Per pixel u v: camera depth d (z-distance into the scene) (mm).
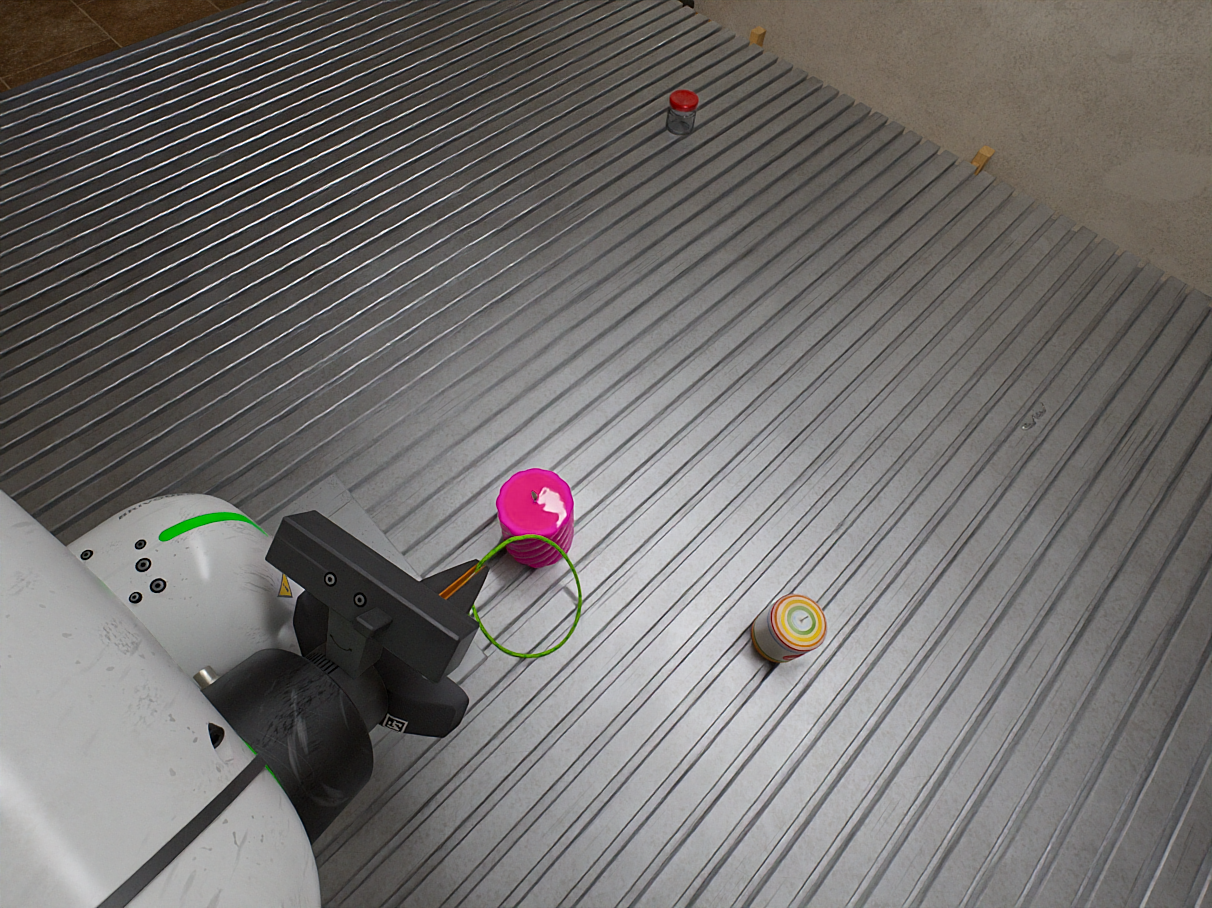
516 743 545
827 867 514
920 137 985
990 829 526
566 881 498
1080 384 774
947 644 600
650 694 580
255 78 996
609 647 587
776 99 1021
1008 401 743
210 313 773
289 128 939
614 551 634
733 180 919
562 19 1114
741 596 617
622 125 972
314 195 877
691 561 631
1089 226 1402
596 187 900
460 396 718
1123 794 543
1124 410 742
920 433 717
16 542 168
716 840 515
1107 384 760
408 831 520
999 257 861
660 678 587
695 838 515
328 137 939
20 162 881
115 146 905
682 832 527
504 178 902
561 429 712
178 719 169
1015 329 814
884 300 814
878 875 511
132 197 863
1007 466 699
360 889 490
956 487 685
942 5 1342
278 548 337
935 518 678
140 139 915
